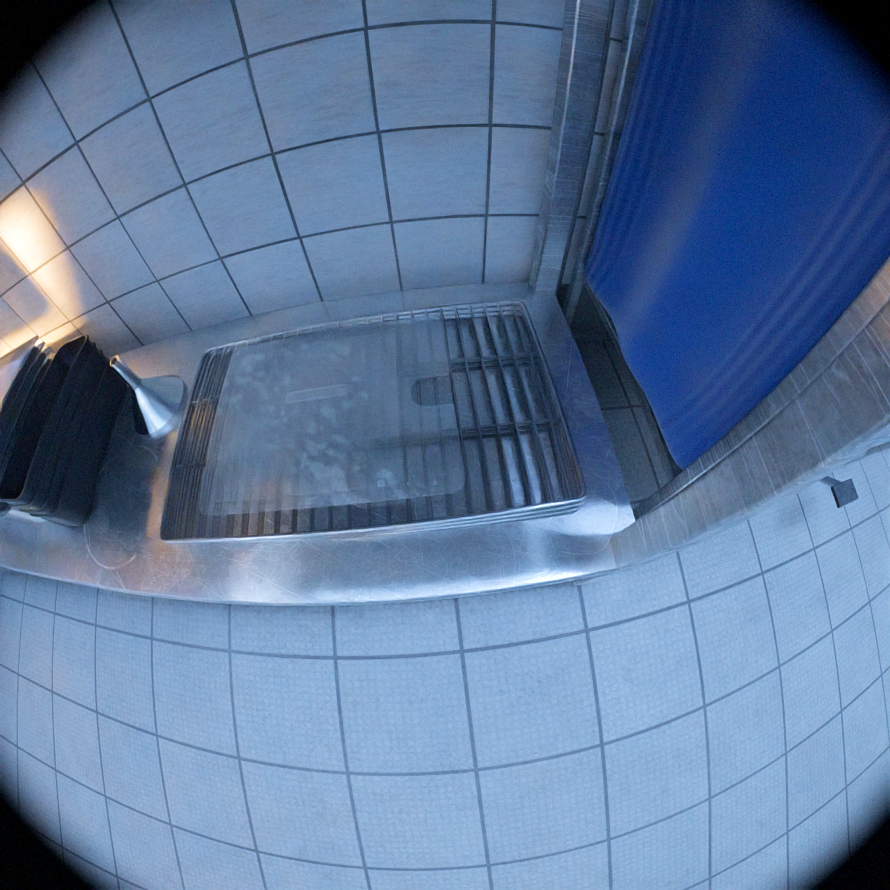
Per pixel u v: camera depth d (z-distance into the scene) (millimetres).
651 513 286
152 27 142
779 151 148
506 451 429
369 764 404
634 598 520
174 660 459
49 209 269
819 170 127
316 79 280
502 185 459
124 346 588
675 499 249
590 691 454
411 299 559
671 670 456
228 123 298
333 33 229
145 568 354
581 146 335
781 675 413
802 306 180
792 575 504
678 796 339
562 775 389
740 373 268
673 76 211
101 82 167
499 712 447
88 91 166
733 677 432
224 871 258
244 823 322
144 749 359
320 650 492
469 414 453
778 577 507
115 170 281
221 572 359
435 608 526
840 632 424
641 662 469
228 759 383
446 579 361
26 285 351
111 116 212
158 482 412
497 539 380
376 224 500
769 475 151
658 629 492
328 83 288
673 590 521
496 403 461
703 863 252
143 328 565
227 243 468
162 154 297
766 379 229
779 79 106
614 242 444
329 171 405
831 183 122
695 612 498
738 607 492
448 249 558
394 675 476
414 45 260
